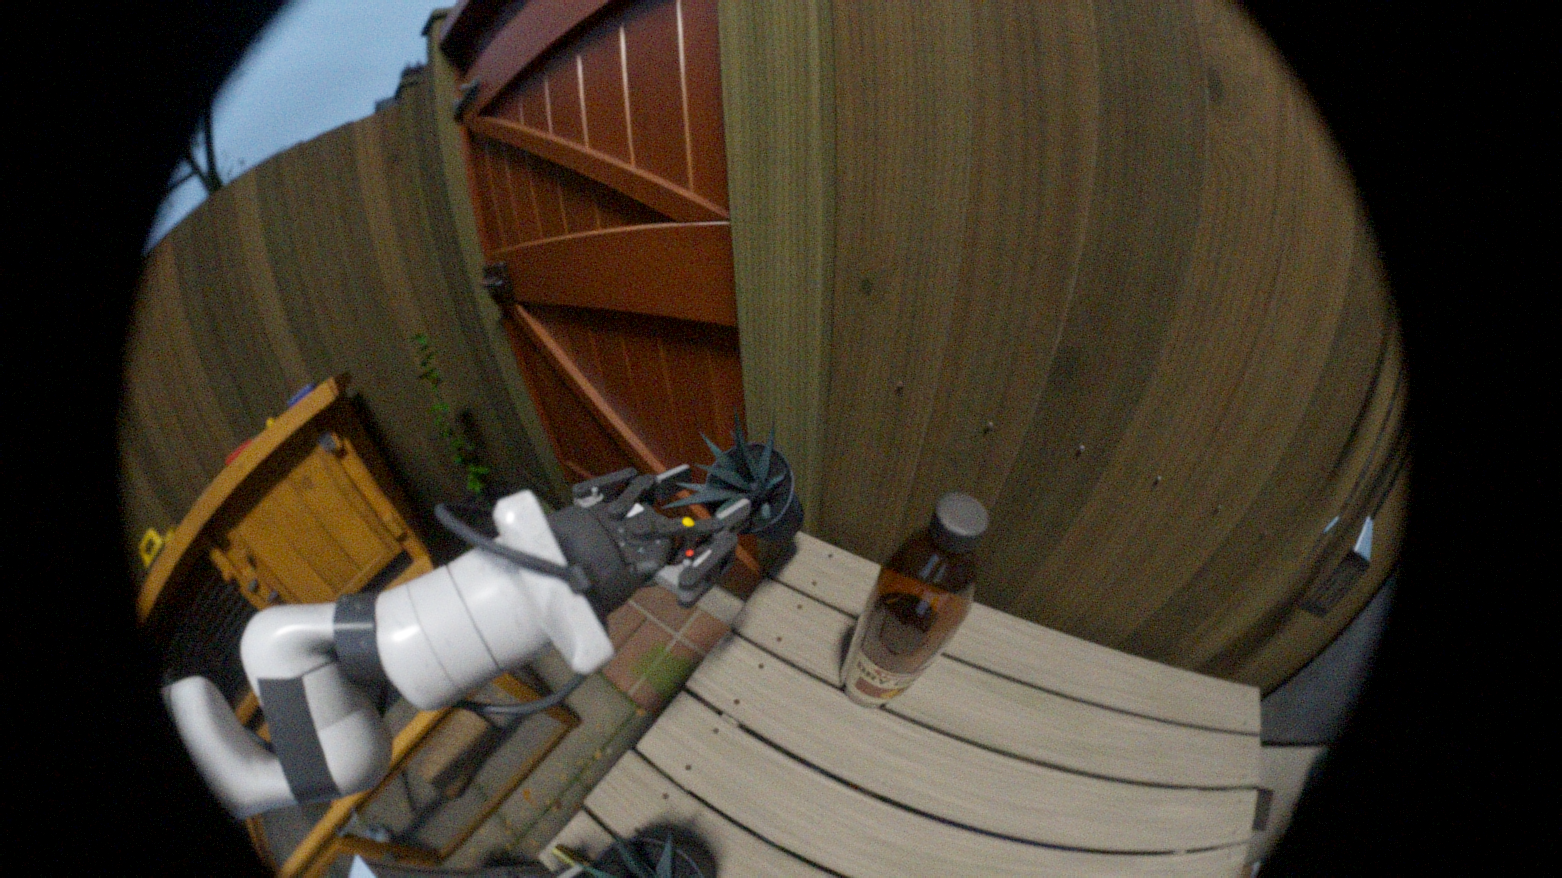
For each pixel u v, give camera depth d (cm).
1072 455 28.8
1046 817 19.3
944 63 16.9
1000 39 13.6
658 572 22.5
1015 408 30.0
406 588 12.9
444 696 11.7
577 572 14.4
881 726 31.8
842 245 32.1
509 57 35.9
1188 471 20.8
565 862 18.3
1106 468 26.6
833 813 25.0
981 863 17.6
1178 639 26.8
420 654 11.2
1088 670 31.1
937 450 38.2
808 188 27.4
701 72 30.5
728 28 20.3
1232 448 17.0
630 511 26.3
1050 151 17.1
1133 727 23.0
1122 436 24.3
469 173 61.8
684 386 63.9
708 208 39.6
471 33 35.2
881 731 31.3
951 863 18.6
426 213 82.4
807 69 20.7
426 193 73.3
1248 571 17.5
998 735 28.4
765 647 40.4
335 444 48.0
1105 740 23.4
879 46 18.6
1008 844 18.4
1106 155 14.8
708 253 43.4
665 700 81.3
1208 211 11.1
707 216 40.3
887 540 48.6
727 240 40.9
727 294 45.5
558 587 14.4
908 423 37.6
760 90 23.5
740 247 34.2
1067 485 30.3
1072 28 9.3
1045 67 13.0
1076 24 8.9
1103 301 21.0
